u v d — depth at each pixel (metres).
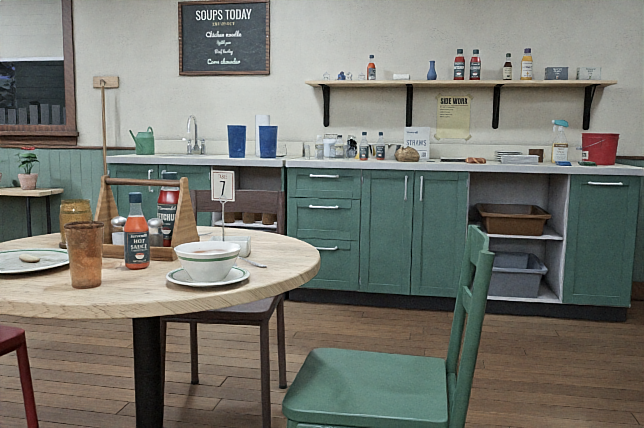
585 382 2.575
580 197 3.324
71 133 4.428
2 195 4.662
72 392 2.414
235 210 2.422
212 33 4.166
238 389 2.470
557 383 2.563
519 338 3.129
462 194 3.437
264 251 1.585
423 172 3.462
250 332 3.176
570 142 3.833
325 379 1.469
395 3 3.924
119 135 4.412
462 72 3.722
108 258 1.473
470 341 1.219
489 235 3.474
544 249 3.918
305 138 4.154
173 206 1.545
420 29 3.916
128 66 4.328
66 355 2.811
